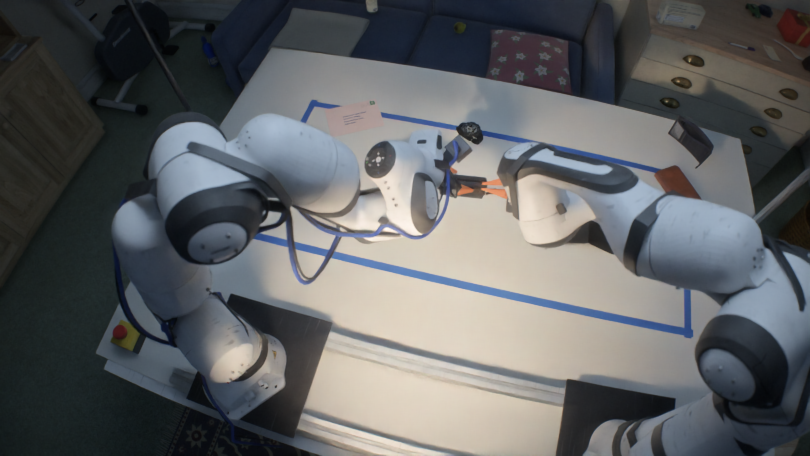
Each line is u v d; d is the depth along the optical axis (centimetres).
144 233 48.6
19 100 179.5
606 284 114.4
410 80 155.5
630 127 142.9
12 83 173.1
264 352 90.4
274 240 123.8
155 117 252.1
